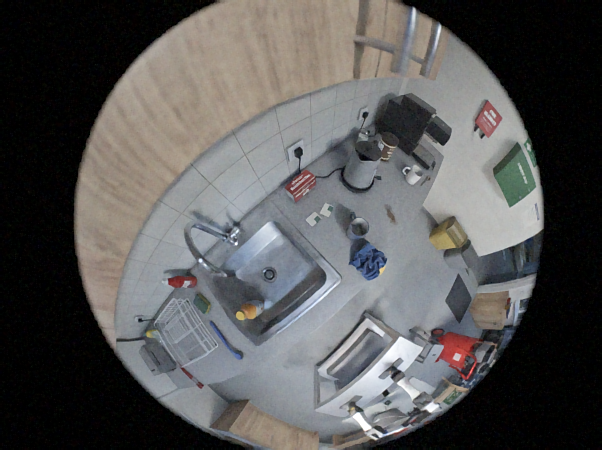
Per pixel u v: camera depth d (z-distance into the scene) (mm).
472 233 987
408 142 713
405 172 748
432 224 1548
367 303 1311
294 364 1091
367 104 655
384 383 455
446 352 609
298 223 668
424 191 704
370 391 439
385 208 677
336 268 598
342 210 681
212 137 59
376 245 621
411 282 1340
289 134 504
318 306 547
